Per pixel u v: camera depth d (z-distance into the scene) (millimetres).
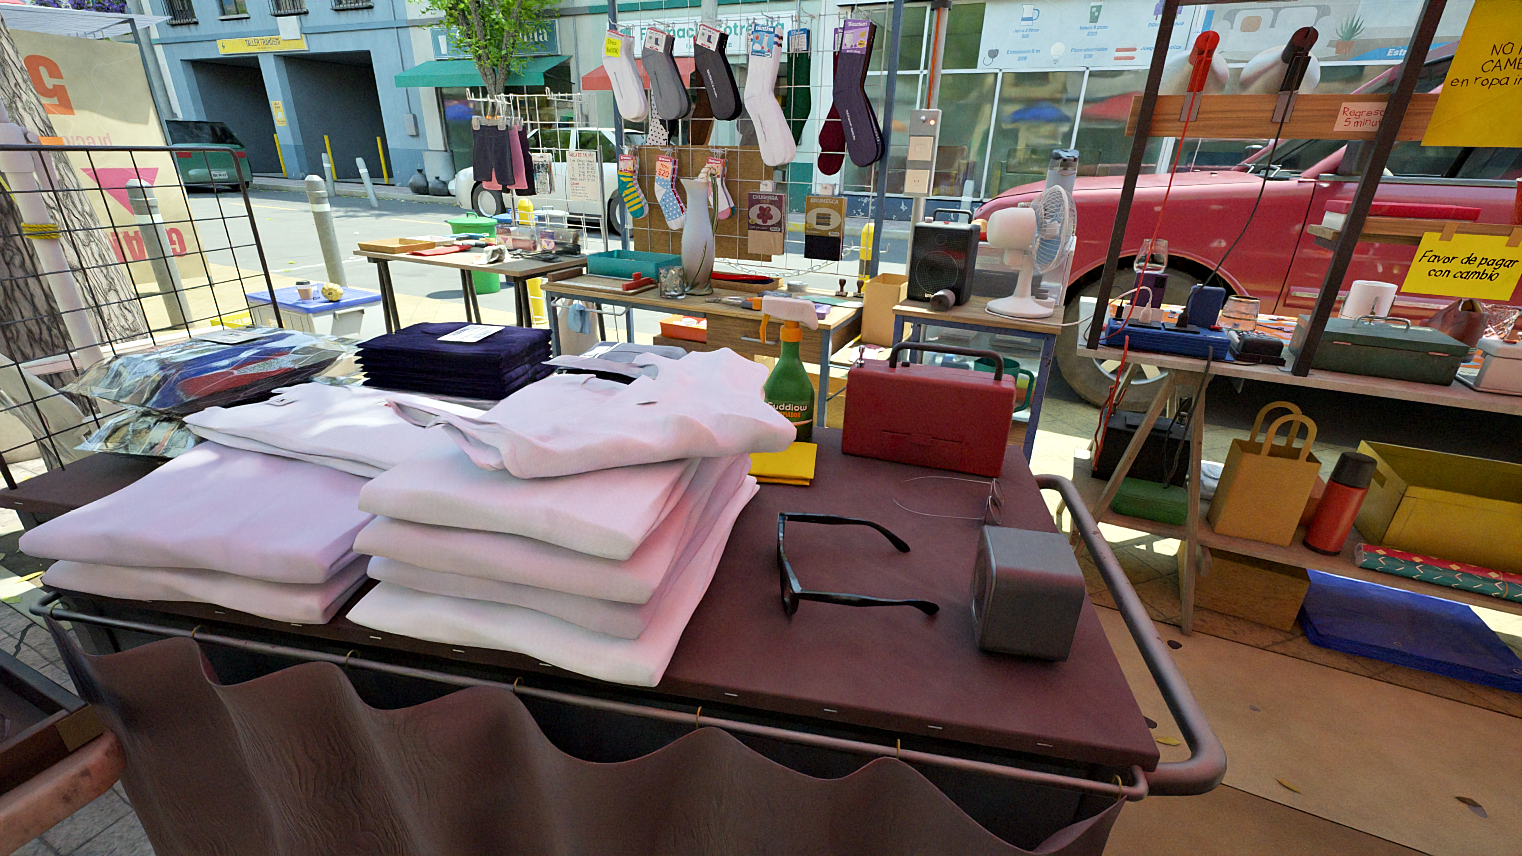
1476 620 1756
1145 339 1532
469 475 563
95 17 4530
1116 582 748
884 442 938
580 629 557
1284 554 1636
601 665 539
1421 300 2588
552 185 2680
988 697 543
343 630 606
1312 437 1563
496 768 580
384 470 683
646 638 552
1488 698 1562
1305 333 1376
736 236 2413
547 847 644
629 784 515
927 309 1722
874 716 531
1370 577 1559
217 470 699
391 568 583
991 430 885
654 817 563
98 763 574
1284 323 1850
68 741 568
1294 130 1280
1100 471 1983
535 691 555
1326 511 1611
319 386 875
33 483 831
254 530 599
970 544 757
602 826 537
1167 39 1295
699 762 539
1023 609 554
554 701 550
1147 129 1359
